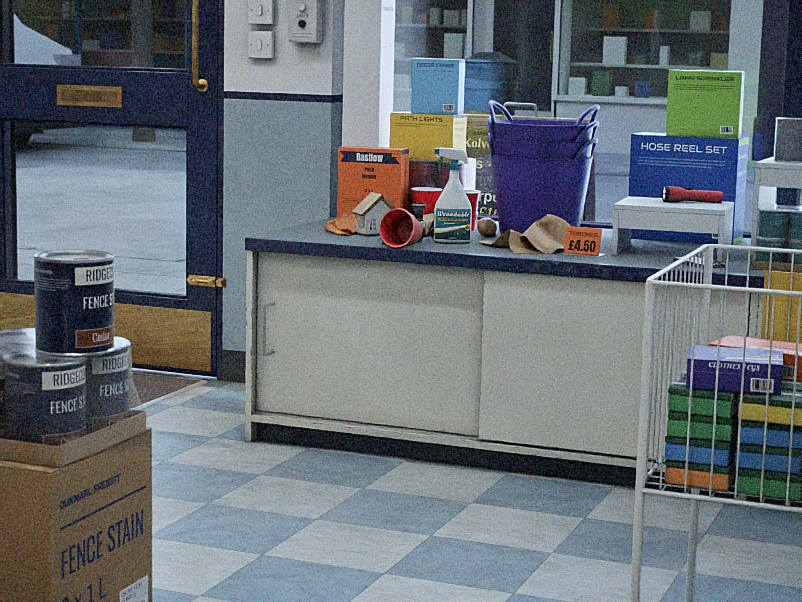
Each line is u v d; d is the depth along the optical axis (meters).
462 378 4.376
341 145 5.236
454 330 4.364
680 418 2.556
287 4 5.136
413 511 3.979
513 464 4.373
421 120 4.931
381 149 4.788
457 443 4.381
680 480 2.571
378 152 4.792
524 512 3.993
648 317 2.513
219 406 5.050
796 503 4.103
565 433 4.265
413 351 4.418
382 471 4.339
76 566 2.153
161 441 4.599
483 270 4.308
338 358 4.505
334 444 4.565
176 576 3.459
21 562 2.111
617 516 3.979
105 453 2.202
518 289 4.254
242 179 5.287
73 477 2.128
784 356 2.630
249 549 3.654
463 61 4.934
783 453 2.506
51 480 2.077
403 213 4.393
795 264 4.084
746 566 3.619
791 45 4.677
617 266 4.130
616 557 3.661
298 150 5.197
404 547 3.696
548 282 4.221
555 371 4.250
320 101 5.143
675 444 2.566
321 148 5.166
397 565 3.568
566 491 4.189
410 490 4.163
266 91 5.208
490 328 4.299
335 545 3.698
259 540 3.720
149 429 2.314
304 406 4.567
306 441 4.596
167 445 4.556
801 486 2.501
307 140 5.180
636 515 2.568
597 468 4.286
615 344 4.178
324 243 4.429
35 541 2.098
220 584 3.416
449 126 4.892
